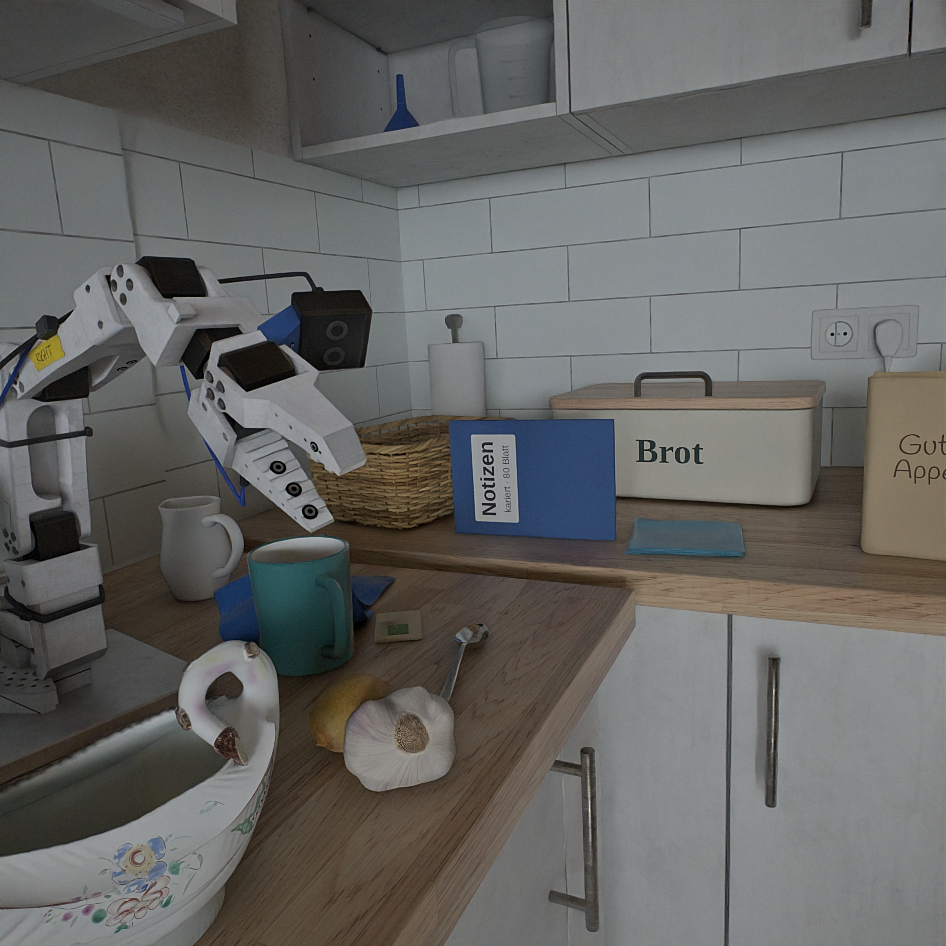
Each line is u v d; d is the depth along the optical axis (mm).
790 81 944
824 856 835
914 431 784
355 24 1289
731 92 978
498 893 560
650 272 1349
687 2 948
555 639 653
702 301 1323
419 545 958
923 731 768
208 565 787
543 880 654
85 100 884
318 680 601
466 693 566
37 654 536
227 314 409
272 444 404
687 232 1311
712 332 1326
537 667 602
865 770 799
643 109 1035
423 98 1426
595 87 1012
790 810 841
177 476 1026
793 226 1242
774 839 855
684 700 867
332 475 1067
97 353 443
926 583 734
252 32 1133
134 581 877
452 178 1444
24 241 813
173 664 612
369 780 435
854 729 796
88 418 891
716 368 1335
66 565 535
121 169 921
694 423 1064
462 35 1365
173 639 699
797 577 770
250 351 375
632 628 756
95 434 900
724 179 1270
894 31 868
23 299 814
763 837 860
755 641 820
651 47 975
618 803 928
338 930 348
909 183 1166
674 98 994
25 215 813
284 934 348
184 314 378
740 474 1049
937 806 777
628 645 882
